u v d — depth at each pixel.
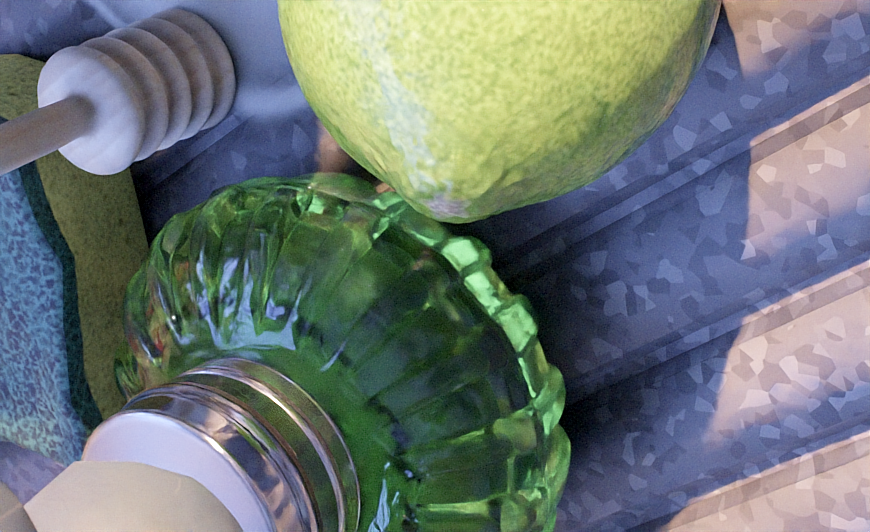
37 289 0.292
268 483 0.241
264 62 0.283
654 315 0.260
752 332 0.253
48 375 0.296
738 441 0.260
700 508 0.270
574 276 0.265
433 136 0.198
